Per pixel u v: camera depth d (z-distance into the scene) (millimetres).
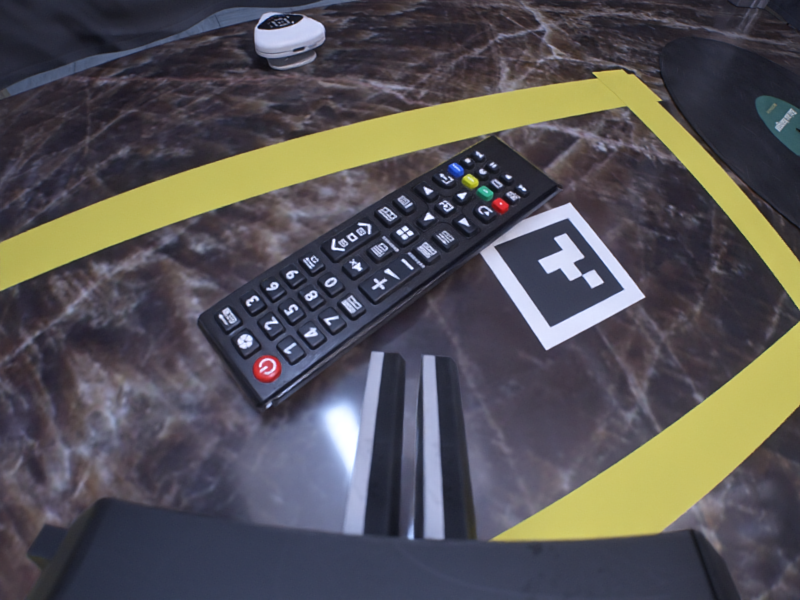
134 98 265
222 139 249
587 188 254
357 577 53
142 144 243
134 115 256
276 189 232
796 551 159
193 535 55
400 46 312
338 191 235
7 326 179
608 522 164
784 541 161
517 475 172
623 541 58
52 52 272
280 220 223
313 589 51
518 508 165
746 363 206
